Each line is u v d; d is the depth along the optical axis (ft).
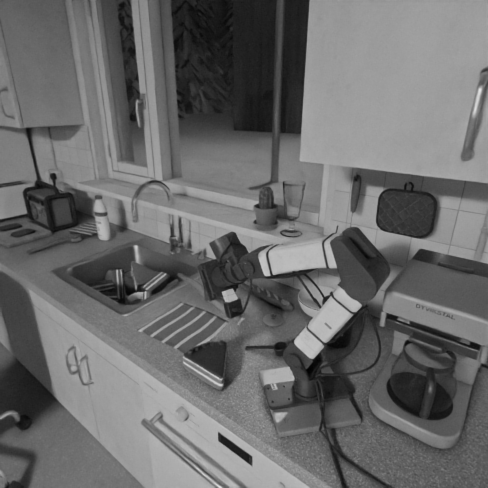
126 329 3.631
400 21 2.024
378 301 3.790
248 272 2.583
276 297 4.073
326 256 2.199
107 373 4.182
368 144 2.337
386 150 2.279
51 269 4.890
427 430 2.390
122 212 6.386
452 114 2.003
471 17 1.829
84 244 5.725
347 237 2.117
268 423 2.588
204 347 3.116
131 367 3.719
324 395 2.730
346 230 2.237
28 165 7.837
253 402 2.766
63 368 5.179
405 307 2.242
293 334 3.564
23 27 5.264
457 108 1.981
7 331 6.624
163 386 3.268
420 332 2.217
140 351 3.317
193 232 5.332
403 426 2.479
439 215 3.170
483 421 2.611
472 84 1.908
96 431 5.109
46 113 5.790
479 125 1.943
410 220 3.137
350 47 2.228
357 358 3.239
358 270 2.045
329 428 2.539
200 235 5.253
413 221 3.124
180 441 3.421
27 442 5.705
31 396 6.584
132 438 4.314
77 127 6.467
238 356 3.258
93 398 4.758
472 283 2.365
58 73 5.792
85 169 6.738
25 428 5.900
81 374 4.766
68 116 6.076
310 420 2.556
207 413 2.796
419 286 2.326
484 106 1.905
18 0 5.139
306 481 2.289
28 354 6.178
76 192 7.235
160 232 5.851
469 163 2.023
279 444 2.432
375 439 2.470
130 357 3.359
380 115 2.238
